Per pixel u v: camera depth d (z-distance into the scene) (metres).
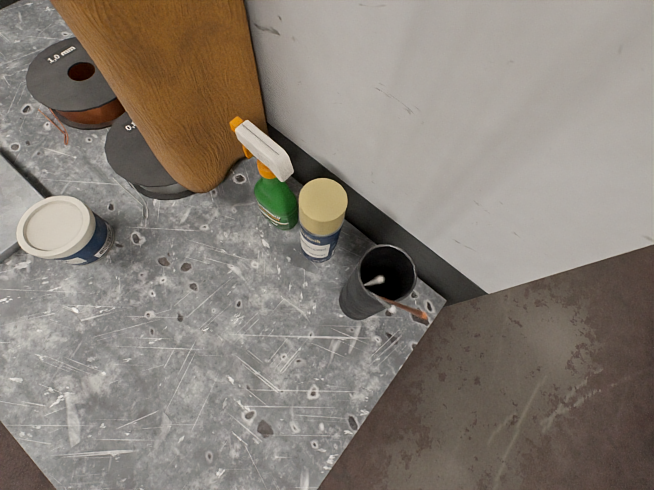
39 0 0.743
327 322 0.542
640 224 0.245
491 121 0.265
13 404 0.464
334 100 0.384
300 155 0.561
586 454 1.315
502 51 0.221
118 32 0.301
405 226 0.495
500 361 1.417
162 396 0.483
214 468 0.457
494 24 0.212
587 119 0.216
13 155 0.601
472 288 0.497
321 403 0.498
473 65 0.241
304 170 0.597
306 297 0.553
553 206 0.286
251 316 0.535
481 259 0.423
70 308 0.516
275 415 0.487
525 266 0.373
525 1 0.192
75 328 0.506
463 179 0.336
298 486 0.458
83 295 0.524
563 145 0.240
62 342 0.497
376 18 0.267
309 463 0.469
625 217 0.249
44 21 0.722
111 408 0.472
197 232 0.578
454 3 0.219
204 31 0.355
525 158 0.269
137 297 0.530
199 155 0.473
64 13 0.293
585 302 1.548
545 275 0.361
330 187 0.407
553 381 1.406
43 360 0.487
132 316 0.519
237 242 0.578
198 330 0.520
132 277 0.541
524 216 0.317
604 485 1.280
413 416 1.311
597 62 0.190
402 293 0.379
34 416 0.461
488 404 1.350
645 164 0.213
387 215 0.509
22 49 0.689
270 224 0.595
